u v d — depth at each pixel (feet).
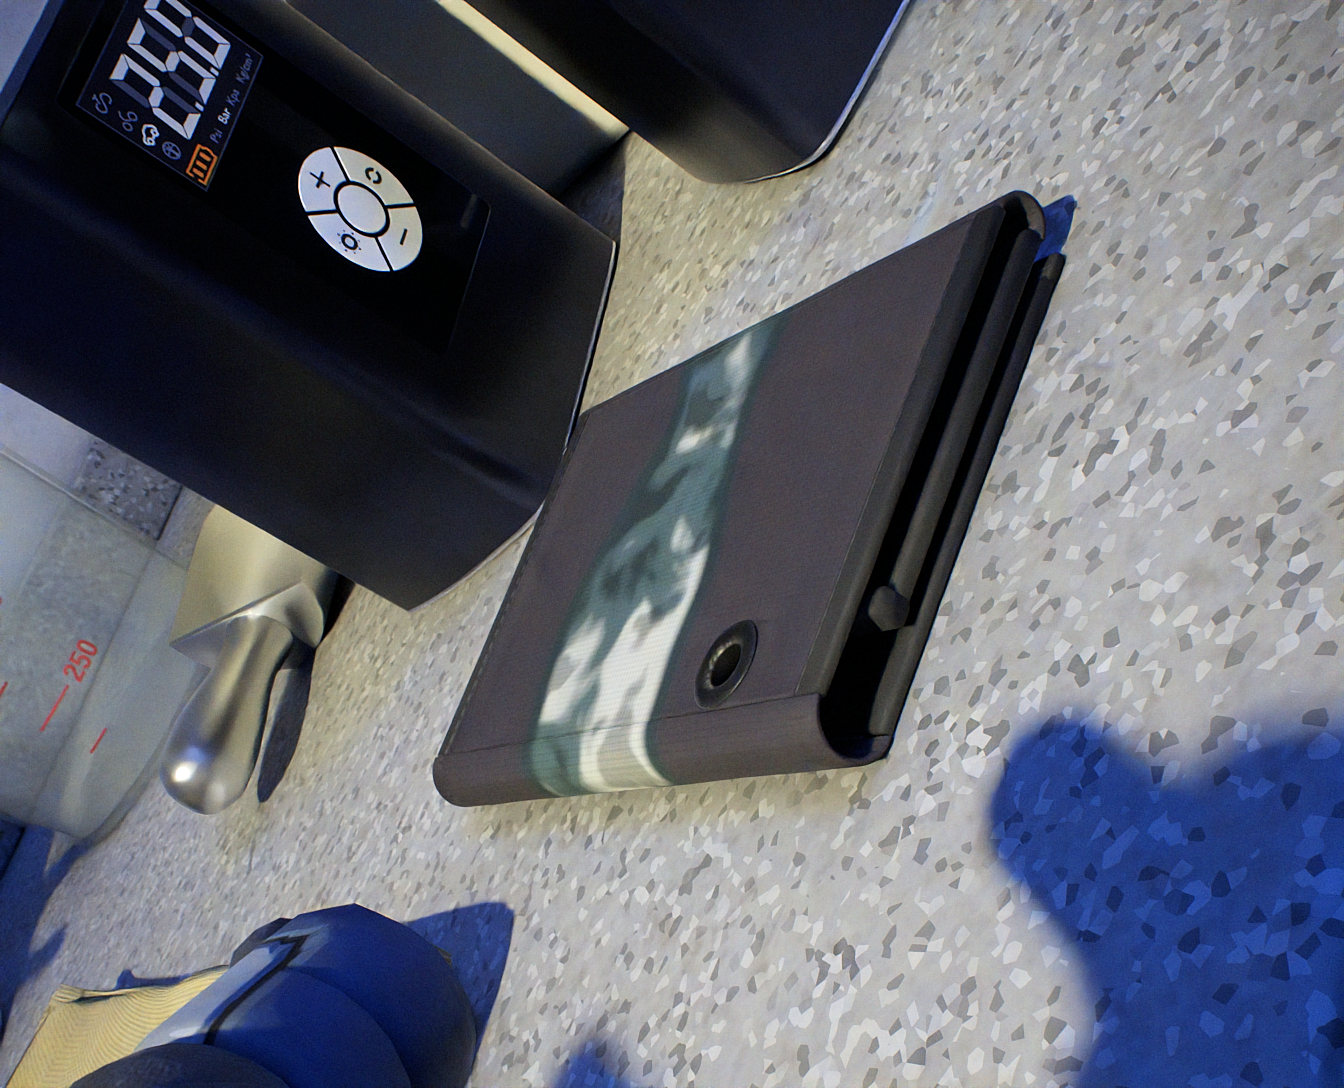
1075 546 0.696
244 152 1.162
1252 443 0.638
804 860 0.753
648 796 0.900
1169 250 0.737
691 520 0.898
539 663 0.983
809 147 1.079
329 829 1.302
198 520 2.320
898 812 0.712
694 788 0.863
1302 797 0.544
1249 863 0.549
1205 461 0.655
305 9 1.434
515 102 1.453
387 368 1.169
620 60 1.083
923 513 0.754
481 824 1.067
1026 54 0.927
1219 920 0.548
